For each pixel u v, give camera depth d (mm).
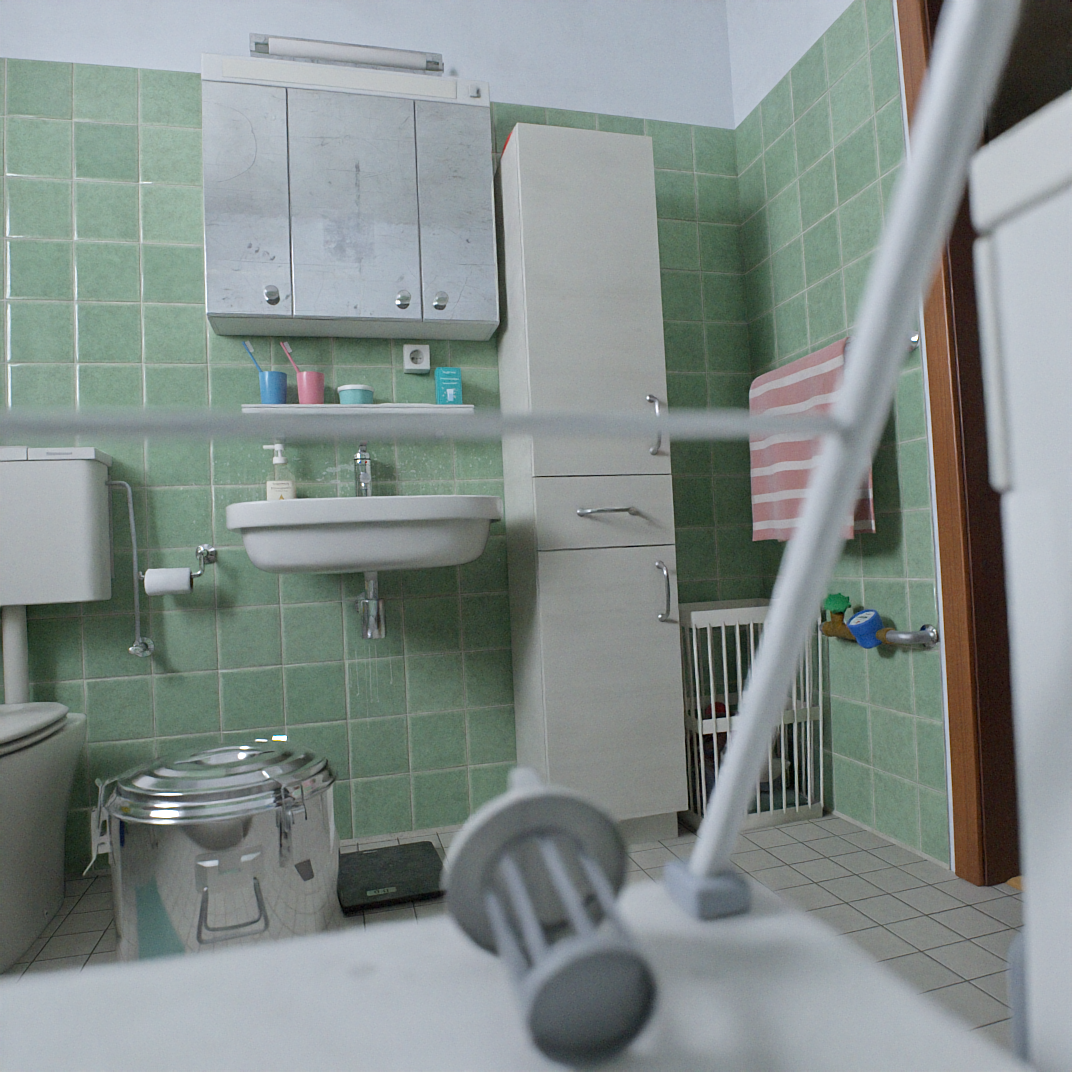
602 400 1815
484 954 287
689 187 2259
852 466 219
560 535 1775
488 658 2046
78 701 1785
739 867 1676
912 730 1686
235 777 1150
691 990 256
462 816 2012
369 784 1953
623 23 2233
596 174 1834
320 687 1931
